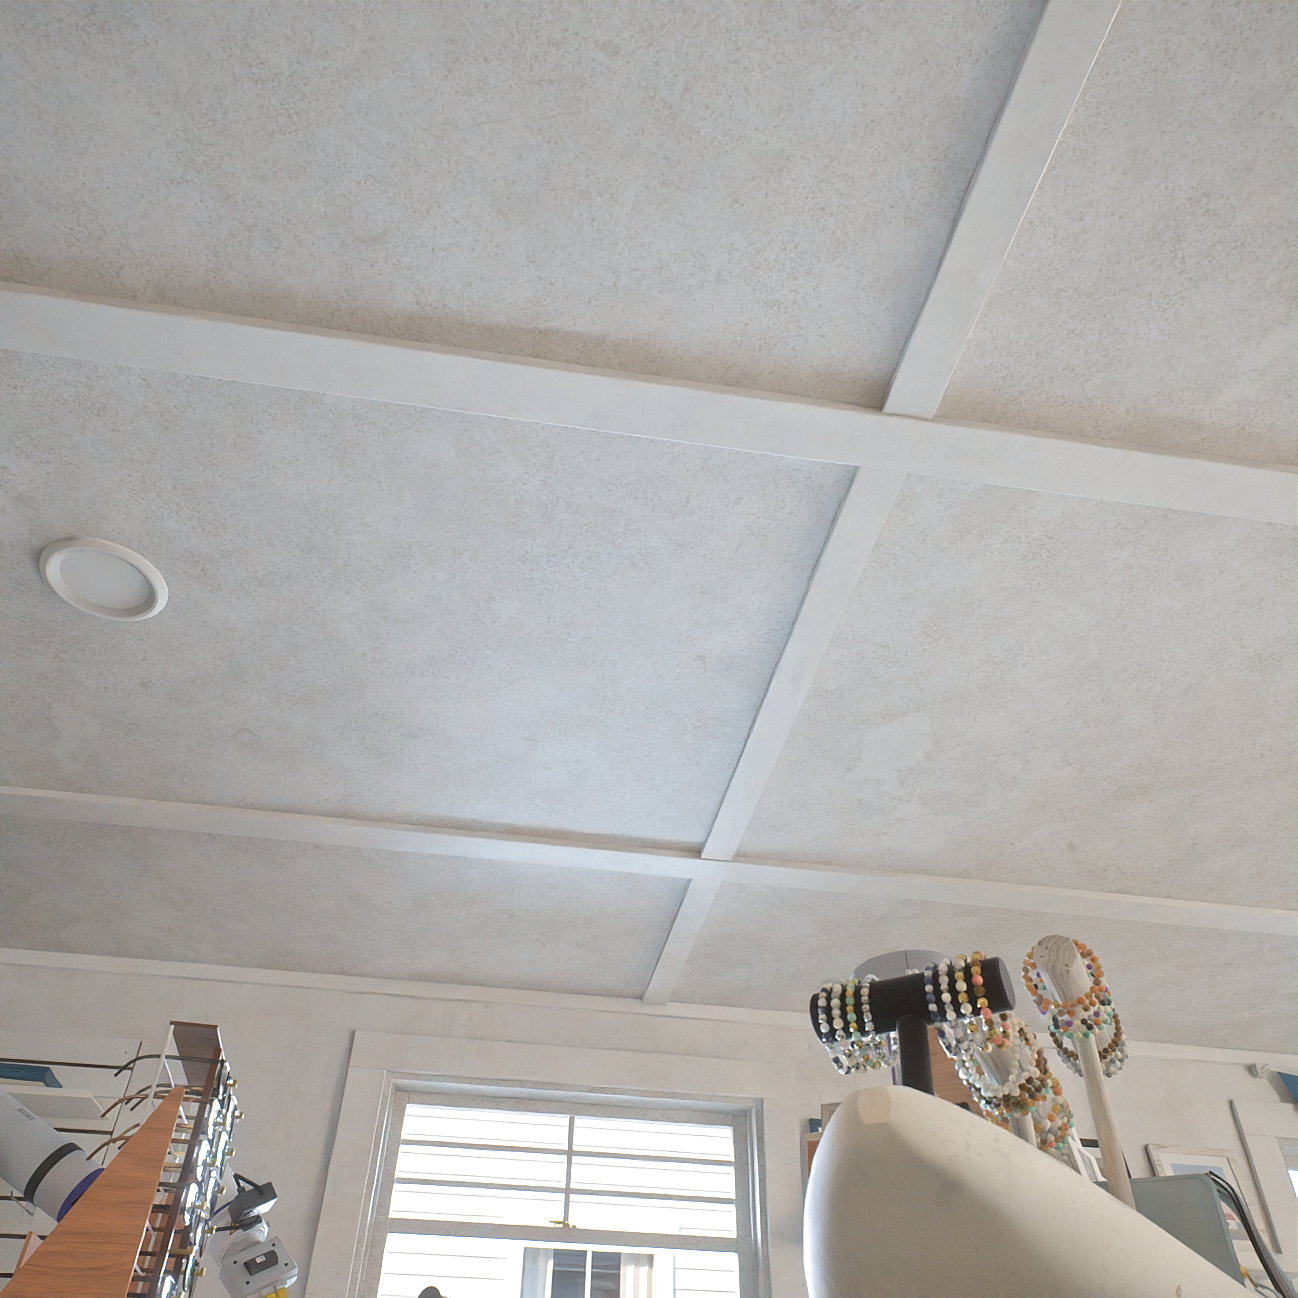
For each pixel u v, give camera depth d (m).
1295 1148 3.066
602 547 1.639
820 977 2.863
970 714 1.946
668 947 2.708
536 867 2.429
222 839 2.363
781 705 1.915
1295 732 1.964
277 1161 2.632
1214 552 1.618
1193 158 1.164
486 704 1.956
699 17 1.067
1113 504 1.548
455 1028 2.898
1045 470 1.481
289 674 1.901
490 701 1.949
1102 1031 1.139
